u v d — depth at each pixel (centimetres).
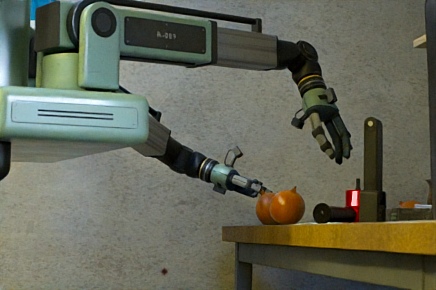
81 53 176.7
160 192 274.7
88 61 176.8
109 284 272.2
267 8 280.1
